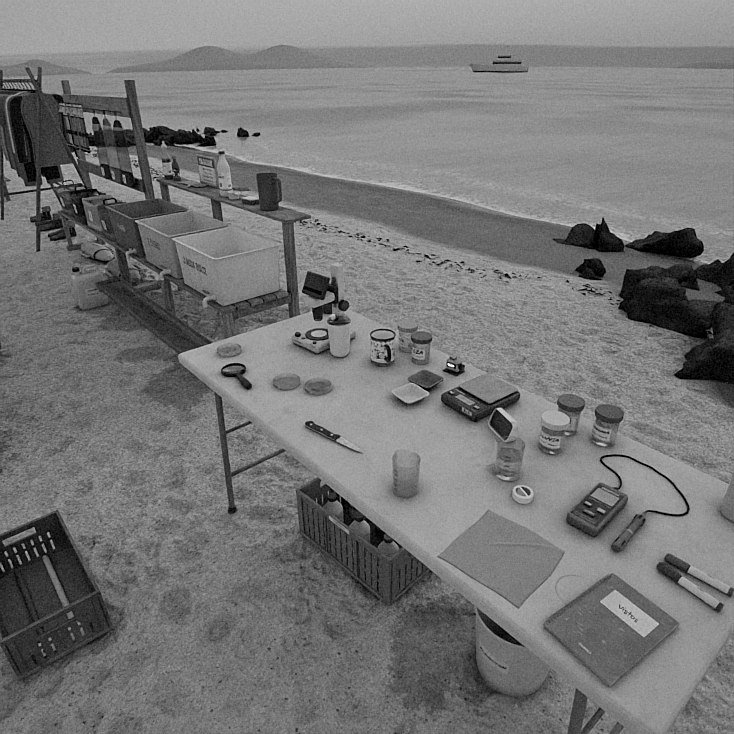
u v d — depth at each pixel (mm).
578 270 5625
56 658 1759
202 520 2337
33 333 4013
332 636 1853
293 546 2207
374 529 2260
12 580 2037
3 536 1999
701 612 1065
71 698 1665
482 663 1681
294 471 2617
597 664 964
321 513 2075
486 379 1783
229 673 1739
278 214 3215
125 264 4351
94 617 1808
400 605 1959
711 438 2806
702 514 1300
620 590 1102
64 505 2420
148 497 2464
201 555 2168
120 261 4317
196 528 2297
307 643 1831
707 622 1045
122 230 4029
